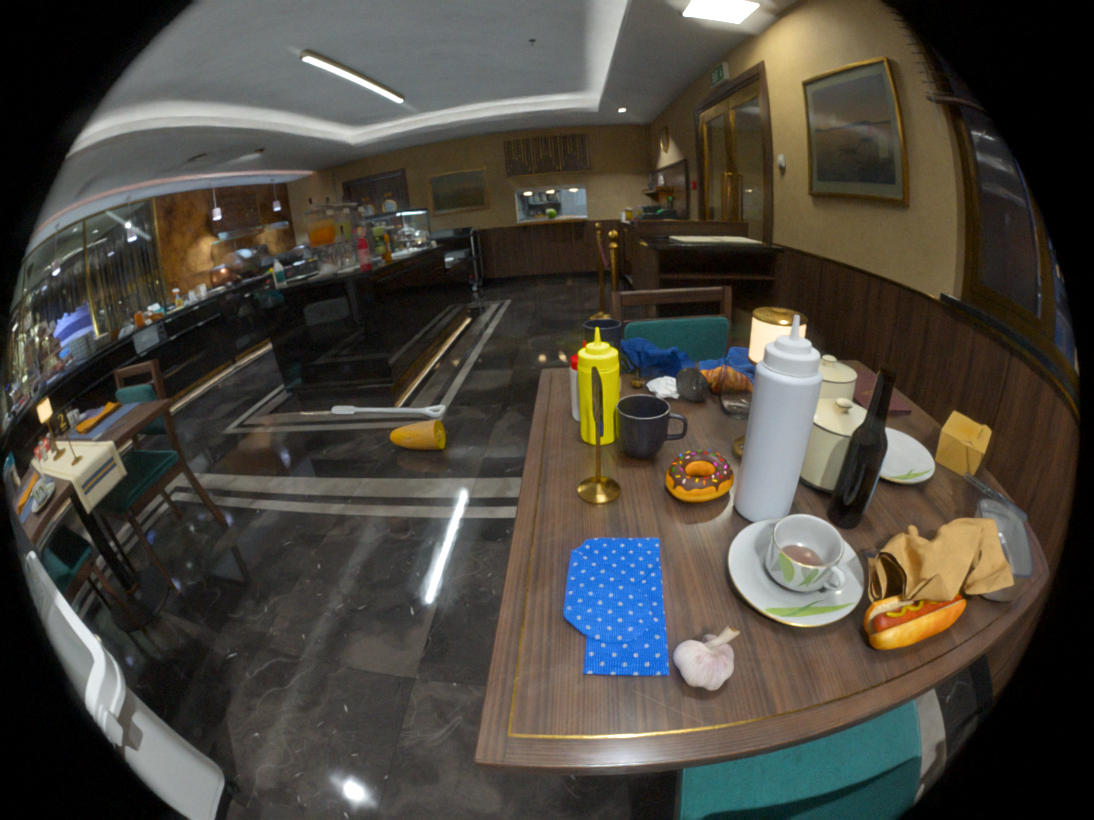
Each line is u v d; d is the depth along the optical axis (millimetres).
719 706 311
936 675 248
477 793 759
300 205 6261
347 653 1139
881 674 285
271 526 1708
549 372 1053
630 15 1805
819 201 1723
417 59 2743
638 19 1858
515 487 1884
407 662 1119
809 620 356
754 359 580
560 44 2768
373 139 4909
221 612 1238
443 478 1986
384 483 1979
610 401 695
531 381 2948
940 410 1060
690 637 386
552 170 5882
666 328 1258
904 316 1228
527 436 2279
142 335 2914
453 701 1003
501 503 1790
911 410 706
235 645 1114
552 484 646
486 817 699
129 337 2751
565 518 574
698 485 555
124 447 2586
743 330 2035
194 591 1314
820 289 1858
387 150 5651
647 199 5995
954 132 657
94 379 2312
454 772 811
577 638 403
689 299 1285
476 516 1724
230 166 3739
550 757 290
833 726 259
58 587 616
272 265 5451
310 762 787
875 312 1420
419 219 6358
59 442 992
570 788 764
